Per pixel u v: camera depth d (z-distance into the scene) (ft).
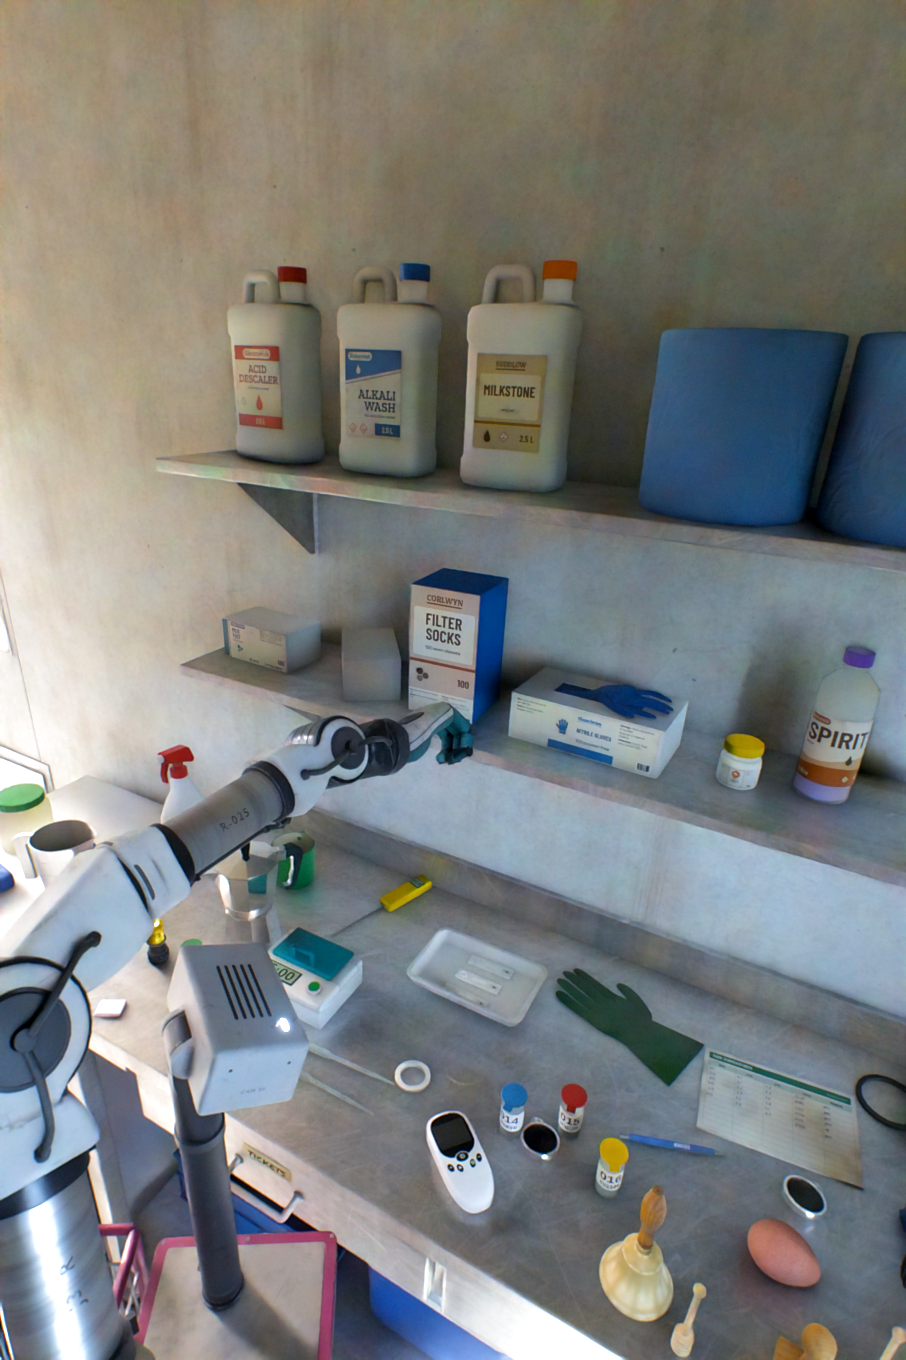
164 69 3.847
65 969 1.705
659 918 4.212
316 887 4.870
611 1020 3.946
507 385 3.039
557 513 2.860
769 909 3.866
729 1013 4.038
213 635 5.165
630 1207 3.081
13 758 7.066
